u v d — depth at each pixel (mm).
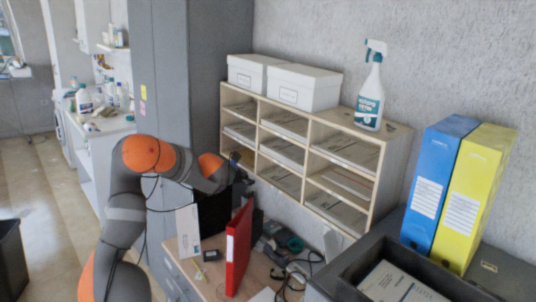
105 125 2969
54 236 2935
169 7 1511
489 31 908
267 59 1516
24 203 3361
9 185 3658
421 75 1084
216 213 1679
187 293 1483
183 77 1531
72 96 3882
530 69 859
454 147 767
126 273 1002
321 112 1231
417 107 1115
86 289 972
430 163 820
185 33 1438
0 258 2113
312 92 1186
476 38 936
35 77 4888
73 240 2912
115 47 3138
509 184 938
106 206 2975
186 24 1422
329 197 1349
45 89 5025
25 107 4905
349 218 1217
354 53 1267
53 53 4314
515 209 939
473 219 760
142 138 1077
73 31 4186
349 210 1269
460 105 1005
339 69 1335
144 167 1085
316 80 1170
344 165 1115
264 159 1541
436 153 803
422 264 830
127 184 1099
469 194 758
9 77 4377
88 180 3680
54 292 2372
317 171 1325
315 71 1292
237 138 1600
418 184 855
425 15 1036
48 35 4370
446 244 823
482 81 944
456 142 761
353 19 1243
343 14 1273
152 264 2513
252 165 1605
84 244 2880
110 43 3222
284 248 1662
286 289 1416
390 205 1171
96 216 3275
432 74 1055
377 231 1027
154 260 2451
